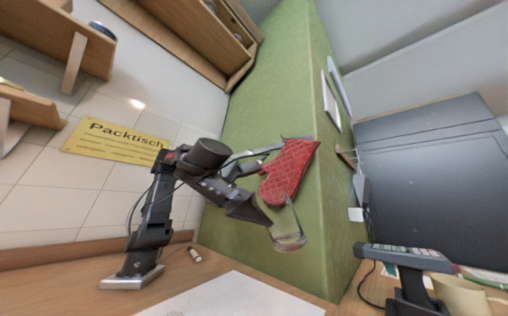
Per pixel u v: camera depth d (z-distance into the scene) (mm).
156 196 392
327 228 377
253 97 810
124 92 578
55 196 411
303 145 423
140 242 311
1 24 367
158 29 719
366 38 1272
